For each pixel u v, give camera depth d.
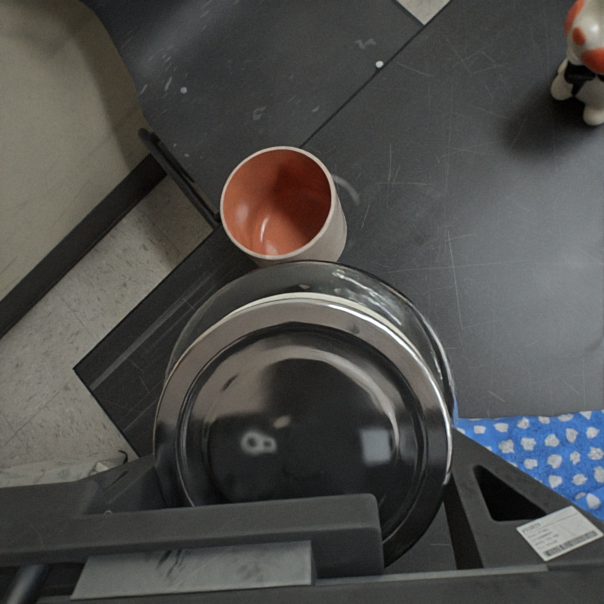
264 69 0.792
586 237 0.377
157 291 0.438
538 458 0.346
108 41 0.925
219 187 0.768
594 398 0.358
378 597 0.075
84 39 0.890
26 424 1.271
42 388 1.279
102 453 1.131
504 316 0.379
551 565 0.102
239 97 0.792
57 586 0.096
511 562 0.103
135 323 0.437
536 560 0.103
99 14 0.742
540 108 0.399
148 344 0.431
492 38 0.416
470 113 0.409
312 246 0.336
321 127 0.433
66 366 1.276
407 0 1.257
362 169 0.420
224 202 0.353
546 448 0.345
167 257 1.270
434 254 0.397
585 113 0.379
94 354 0.440
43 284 1.289
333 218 0.339
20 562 0.092
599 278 0.370
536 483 0.120
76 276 1.312
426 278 0.395
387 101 0.425
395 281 0.399
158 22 0.798
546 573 0.075
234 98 0.793
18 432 1.272
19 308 1.292
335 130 0.430
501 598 0.073
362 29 0.766
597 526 0.108
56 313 1.306
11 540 0.093
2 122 0.897
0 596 0.097
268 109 0.779
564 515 0.111
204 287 0.430
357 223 0.413
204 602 0.078
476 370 0.377
